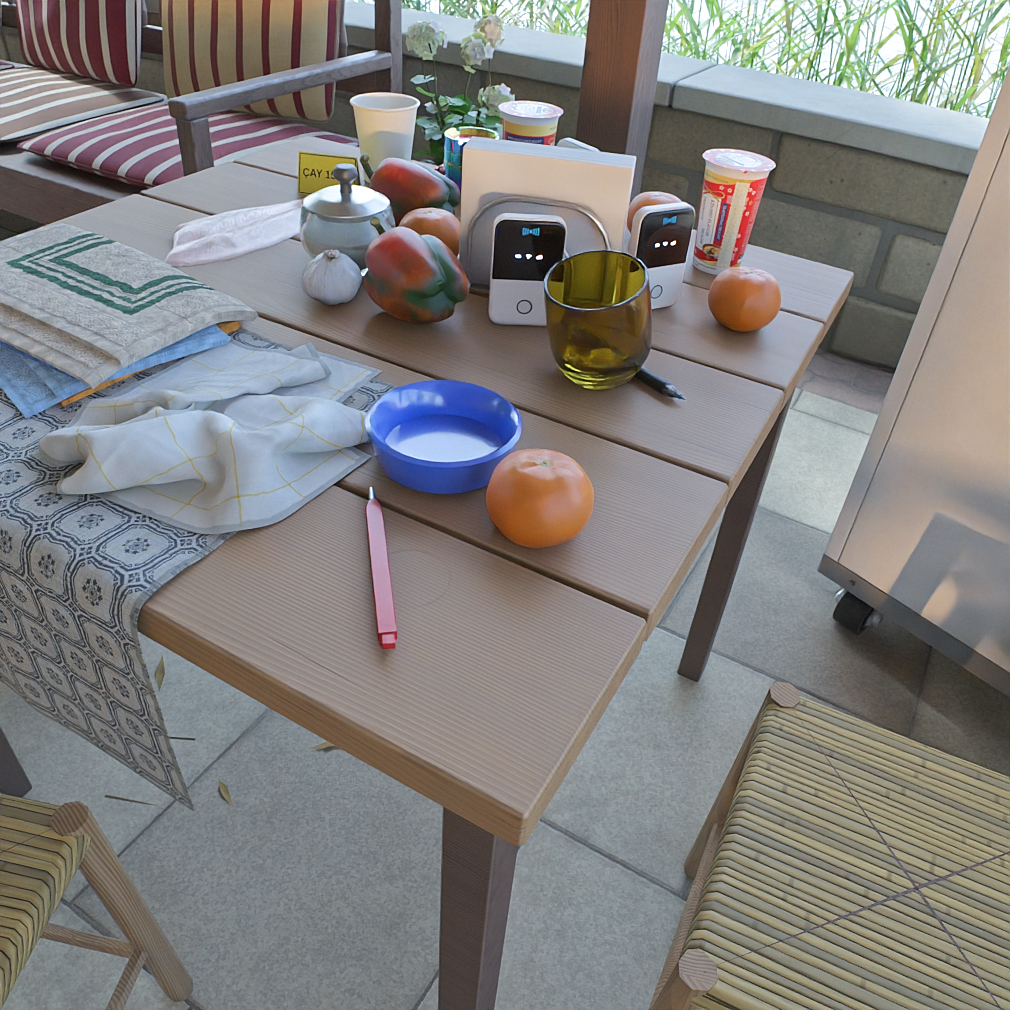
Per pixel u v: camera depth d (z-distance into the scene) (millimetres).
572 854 1036
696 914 630
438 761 391
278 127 1995
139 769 583
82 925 924
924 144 1743
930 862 664
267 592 469
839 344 2089
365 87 2028
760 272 739
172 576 468
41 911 596
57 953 898
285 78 1684
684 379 683
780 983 585
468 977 560
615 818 1078
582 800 1096
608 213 726
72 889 955
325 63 1801
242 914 950
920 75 3082
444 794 394
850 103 1911
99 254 726
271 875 989
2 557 501
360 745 409
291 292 762
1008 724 1232
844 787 717
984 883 652
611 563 506
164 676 1207
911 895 642
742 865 656
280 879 986
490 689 426
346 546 502
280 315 726
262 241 843
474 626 459
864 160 1839
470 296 778
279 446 522
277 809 1057
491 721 411
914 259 1904
